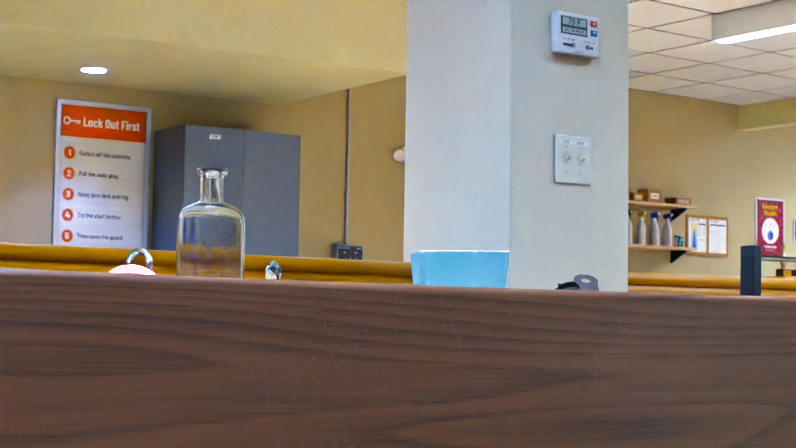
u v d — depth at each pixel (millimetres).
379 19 8490
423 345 1087
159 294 968
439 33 3650
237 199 9162
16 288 911
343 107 10199
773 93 11776
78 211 9038
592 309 1184
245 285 1006
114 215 9176
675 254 11882
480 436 1114
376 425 1061
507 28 3420
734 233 12385
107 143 9170
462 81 3559
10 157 8808
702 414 1251
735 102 12307
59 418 923
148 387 960
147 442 958
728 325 1274
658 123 11923
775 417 1306
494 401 1123
